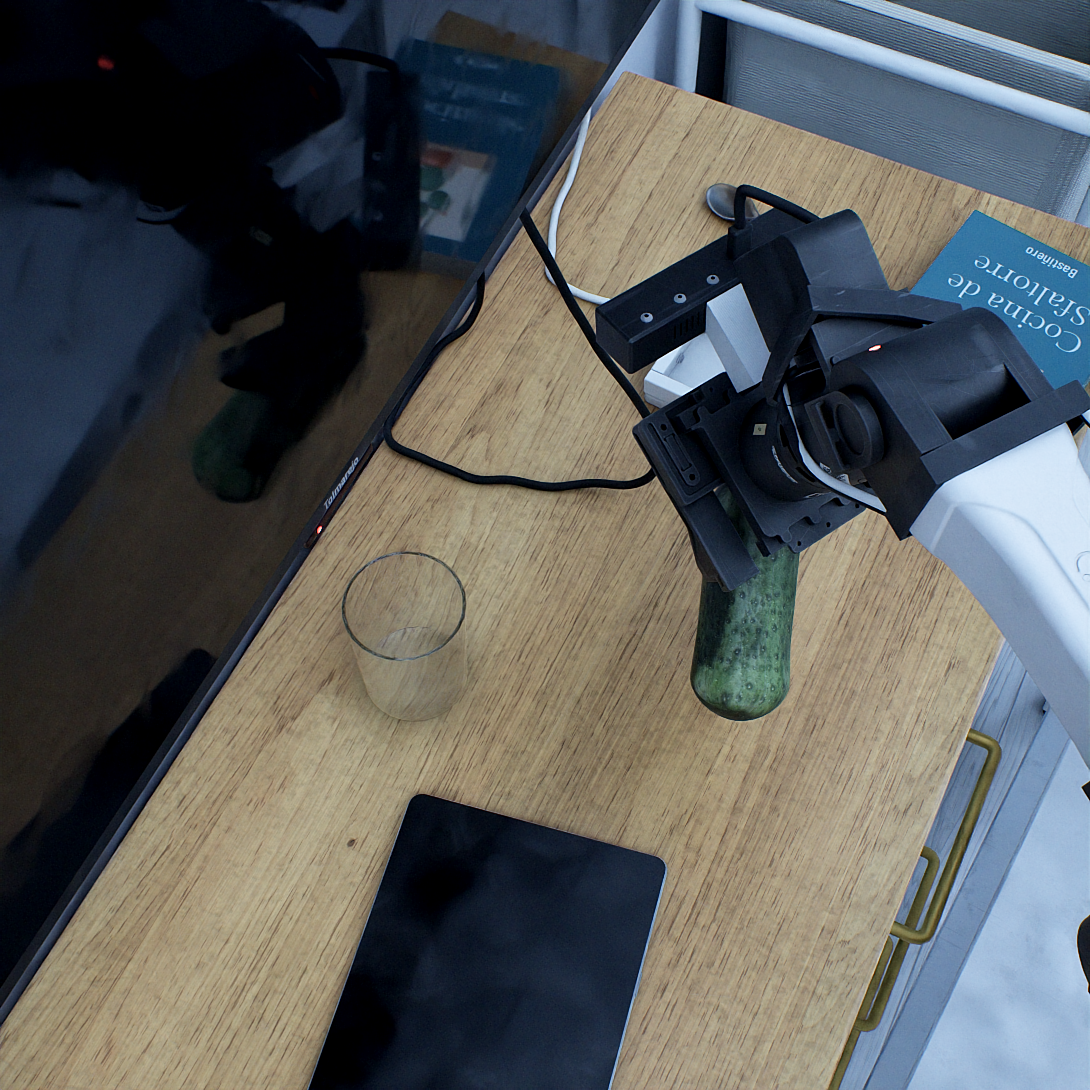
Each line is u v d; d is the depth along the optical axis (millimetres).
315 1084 939
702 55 1627
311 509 719
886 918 994
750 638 933
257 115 544
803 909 997
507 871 1002
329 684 1075
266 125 552
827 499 867
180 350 557
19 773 567
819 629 1093
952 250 1227
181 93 497
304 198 598
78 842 631
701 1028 961
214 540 639
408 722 1061
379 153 642
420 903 993
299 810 1031
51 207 458
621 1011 959
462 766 1045
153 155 496
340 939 989
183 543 615
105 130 468
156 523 589
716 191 1281
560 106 816
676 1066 950
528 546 1127
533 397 1190
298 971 980
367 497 1148
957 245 1229
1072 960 1032
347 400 709
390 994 965
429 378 1199
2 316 457
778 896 1001
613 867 1003
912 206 1280
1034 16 1634
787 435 787
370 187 647
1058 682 657
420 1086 938
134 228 501
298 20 545
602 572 1116
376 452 1168
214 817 1029
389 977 970
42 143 443
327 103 586
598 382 1197
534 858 1006
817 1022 963
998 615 682
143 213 503
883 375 686
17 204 444
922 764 1044
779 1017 964
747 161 1305
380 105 627
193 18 487
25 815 583
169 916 997
